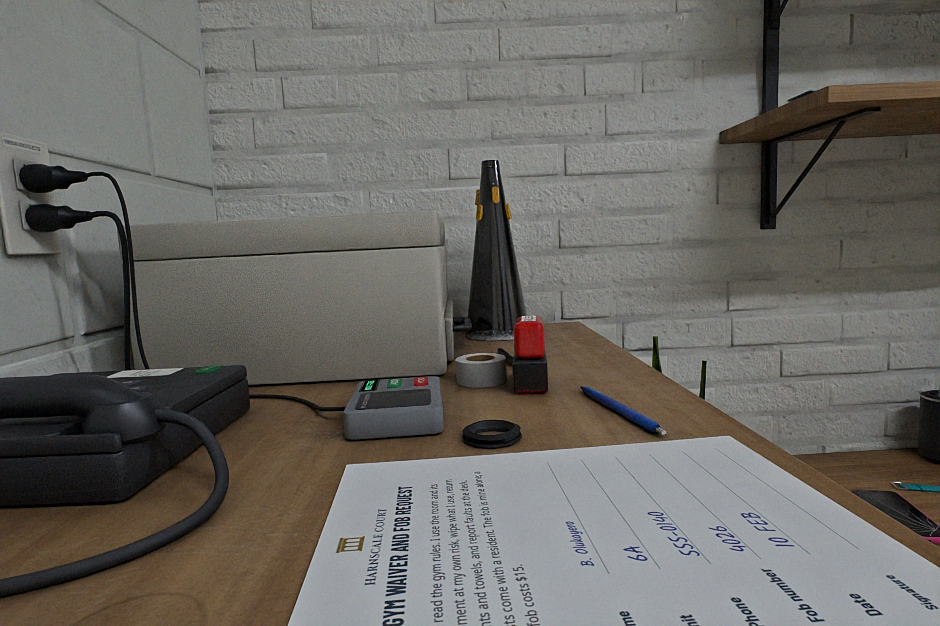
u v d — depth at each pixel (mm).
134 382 474
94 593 256
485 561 265
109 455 342
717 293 1056
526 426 456
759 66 1007
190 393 433
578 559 263
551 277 1044
